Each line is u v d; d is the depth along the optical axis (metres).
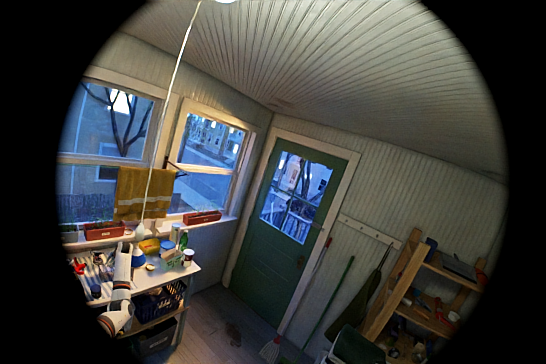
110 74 0.923
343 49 0.551
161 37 0.883
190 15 0.603
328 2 0.381
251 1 0.456
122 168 0.928
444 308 1.280
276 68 0.894
